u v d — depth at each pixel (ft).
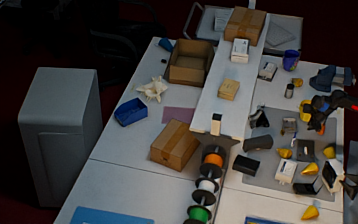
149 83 9.664
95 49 13.076
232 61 8.790
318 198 7.955
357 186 7.354
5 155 12.443
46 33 15.804
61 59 15.536
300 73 10.441
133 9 17.919
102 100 14.115
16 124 13.291
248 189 8.066
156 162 8.442
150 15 17.638
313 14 17.969
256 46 9.170
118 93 14.364
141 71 10.357
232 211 7.730
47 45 16.089
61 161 10.049
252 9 9.624
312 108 8.013
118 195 7.909
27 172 12.045
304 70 10.524
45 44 16.129
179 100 9.690
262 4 18.419
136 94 9.794
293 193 8.019
